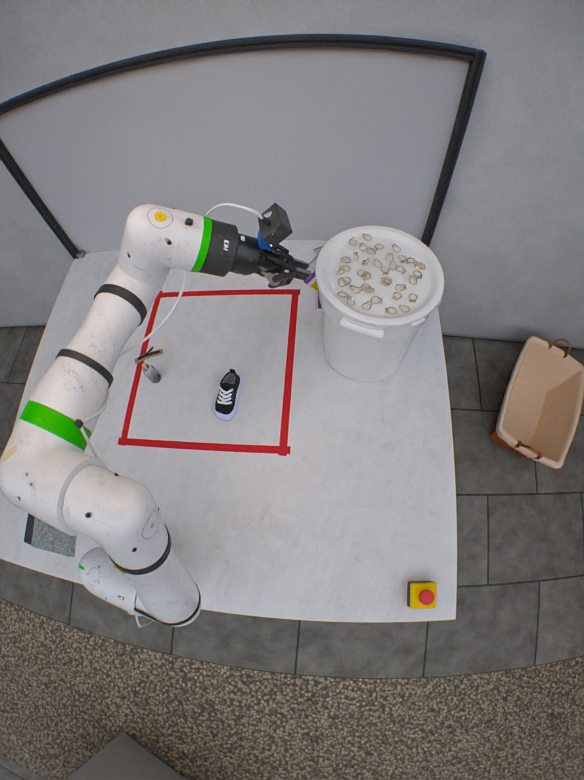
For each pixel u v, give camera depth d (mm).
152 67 718
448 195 1127
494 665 1319
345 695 1334
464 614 1436
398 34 650
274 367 1154
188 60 710
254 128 918
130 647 1452
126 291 603
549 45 563
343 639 1442
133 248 541
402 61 689
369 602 877
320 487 1006
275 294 1263
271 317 1227
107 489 444
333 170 1048
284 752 1229
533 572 1473
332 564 923
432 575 890
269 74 756
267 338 1196
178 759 1214
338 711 1304
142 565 489
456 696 1281
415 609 859
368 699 1318
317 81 770
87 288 1348
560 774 993
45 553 958
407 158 974
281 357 1166
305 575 916
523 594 1438
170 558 557
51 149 924
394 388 1104
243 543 958
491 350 1940
